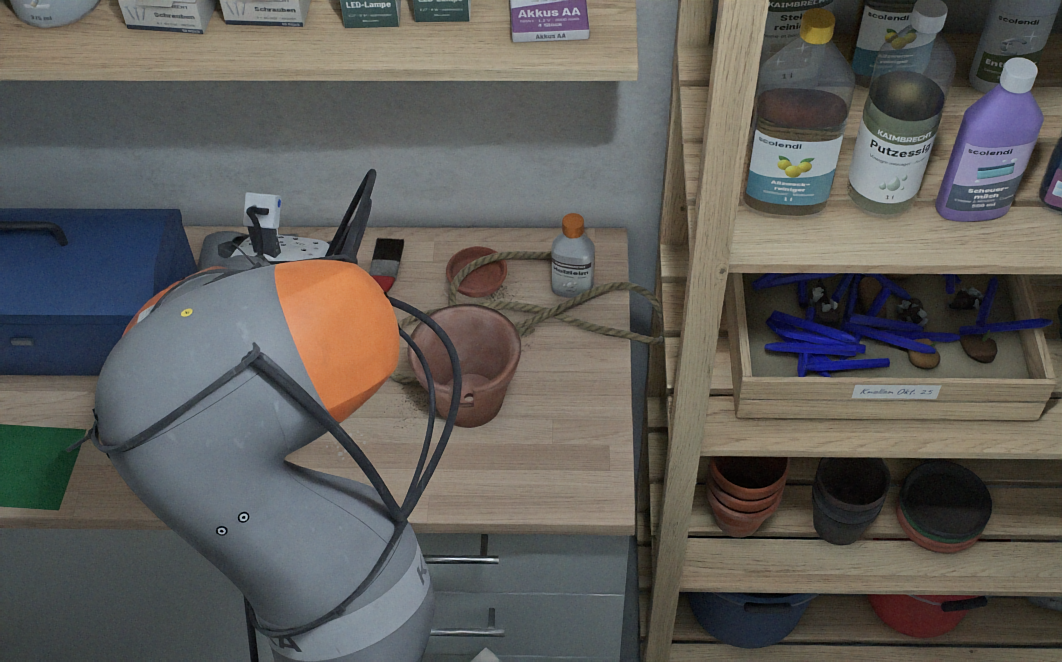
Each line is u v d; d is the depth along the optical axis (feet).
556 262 6.119
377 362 3.098
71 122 6.105
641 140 6.107
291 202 6.498
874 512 6.624
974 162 4.631
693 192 4.997
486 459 5.759
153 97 5.970
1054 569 6.823
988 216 4.856
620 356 6.083
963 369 5.798
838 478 6.900
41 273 5.726
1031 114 4.486
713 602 7.603
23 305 5.719
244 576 3.155
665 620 7.042
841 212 4.920
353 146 6.183
